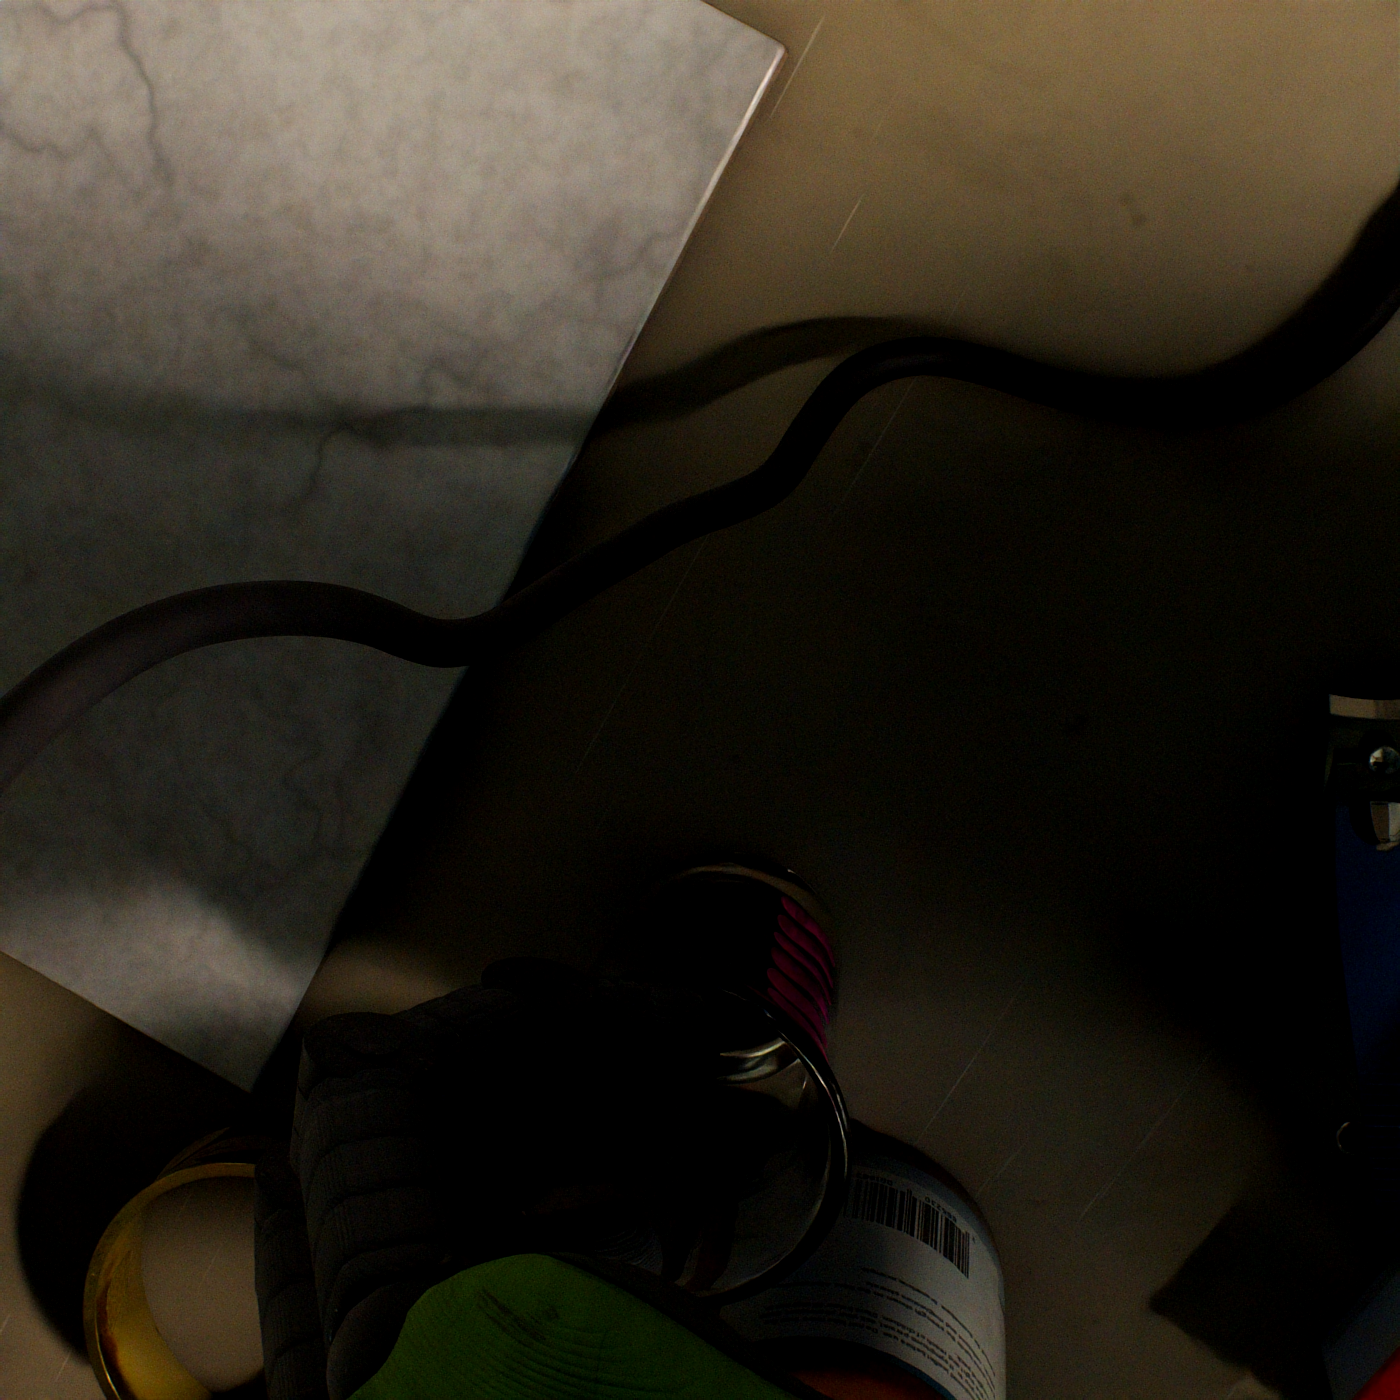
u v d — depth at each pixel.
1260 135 0.303
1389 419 0.310
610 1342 0.167
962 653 0.328
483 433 0.323
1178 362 0.313
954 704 0.330
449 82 0.312
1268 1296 0.345
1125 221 0.309
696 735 0.337
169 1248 0.374
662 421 0.326
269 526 0.332
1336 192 0.304
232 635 0.208
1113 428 0.316
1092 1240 0.347
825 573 0.328
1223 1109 0.339
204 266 0.324
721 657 0.333
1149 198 0.308
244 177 0.320
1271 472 0.314
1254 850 0.328
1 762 0.173
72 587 0.339
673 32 0.305
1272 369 0.306
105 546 0.337
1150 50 0.303
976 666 0.328
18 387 0.333
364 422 0.326
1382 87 0.299
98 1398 0.384
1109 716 0.327
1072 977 0.337
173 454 0.332
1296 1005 0.333
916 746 0.332
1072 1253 0.348
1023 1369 0.355
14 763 0.175
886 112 0.310
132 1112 0.368
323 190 0.318
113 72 0.319
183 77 0.317
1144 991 0.336
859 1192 0.324
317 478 0.329
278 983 0.350
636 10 0.305
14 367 0.332
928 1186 0.334
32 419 0.334
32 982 0.365
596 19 0.307
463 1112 0.225
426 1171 0.199
